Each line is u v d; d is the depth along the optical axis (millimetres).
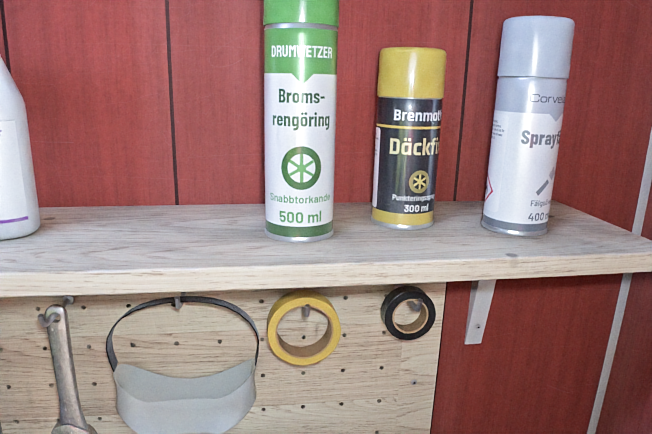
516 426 718
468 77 560
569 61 432
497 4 541
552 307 667
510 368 685
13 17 474
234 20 507
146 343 564
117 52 499
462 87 562
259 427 619
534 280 650
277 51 394
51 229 454
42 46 486
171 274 369
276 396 609
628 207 640
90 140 519
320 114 409
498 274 410
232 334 577
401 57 437
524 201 457
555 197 620
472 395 689
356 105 550
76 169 525
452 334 654
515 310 659
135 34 497
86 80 502
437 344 622
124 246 413
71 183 529
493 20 546
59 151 517
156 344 566
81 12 483
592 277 663
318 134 412
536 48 420
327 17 390
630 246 442
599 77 583
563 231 485
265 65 411
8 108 397
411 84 440
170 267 370
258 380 599
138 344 563
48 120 507
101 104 511
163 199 548
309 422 627
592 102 591
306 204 425
